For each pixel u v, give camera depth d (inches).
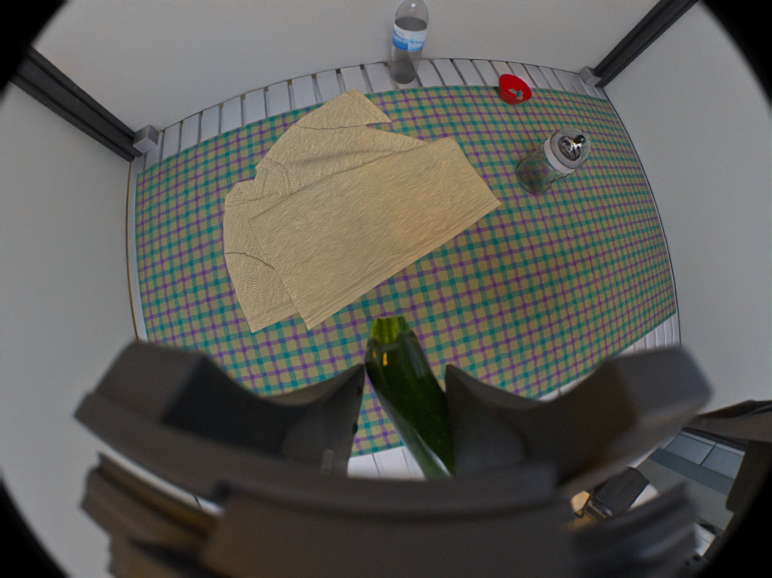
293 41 11.72
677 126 11.23
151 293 13.45
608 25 10.01
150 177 13.86
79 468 5.52
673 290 16.13
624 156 16.55
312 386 3.40
